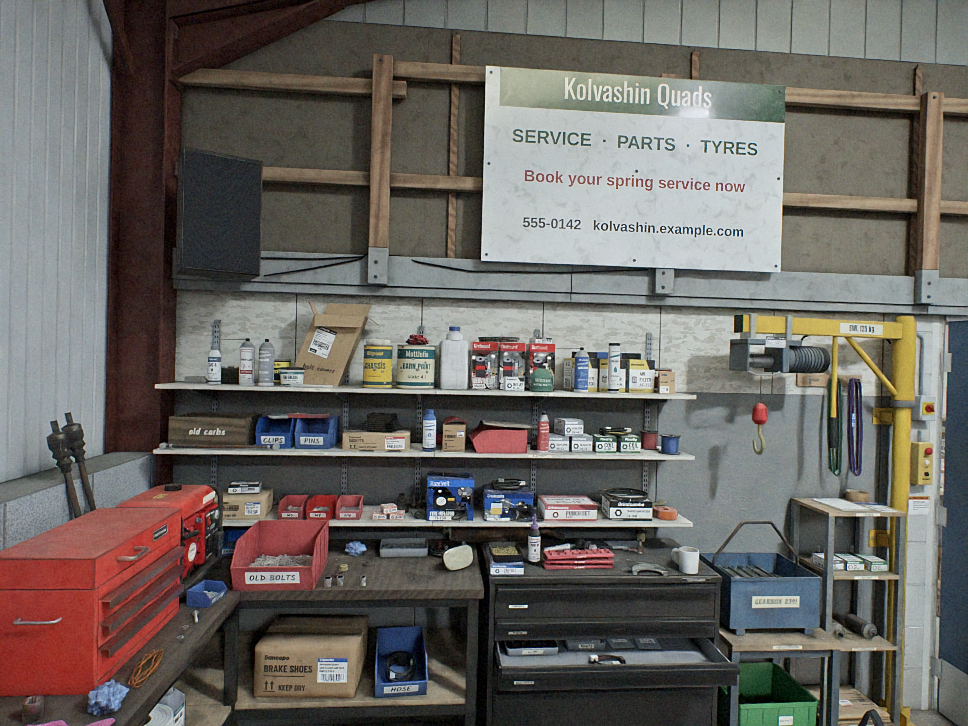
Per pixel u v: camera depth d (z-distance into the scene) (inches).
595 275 113.14
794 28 118.81
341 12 111.41
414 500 110.03
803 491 119.89
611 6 115.68
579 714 94.50
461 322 113.88
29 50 82.46
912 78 120.76
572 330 115.70
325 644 90.82
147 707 59.14
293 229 110.83
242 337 110.52
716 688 96.35
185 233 92.38
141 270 105.93
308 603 88.29
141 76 105.64
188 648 69.21
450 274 110.85
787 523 119.66
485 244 109.12
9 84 78.85
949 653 118.74
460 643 108.27
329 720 112.45
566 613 94.19
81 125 94.66
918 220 117.91
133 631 65.09
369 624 112.91
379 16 112.00
